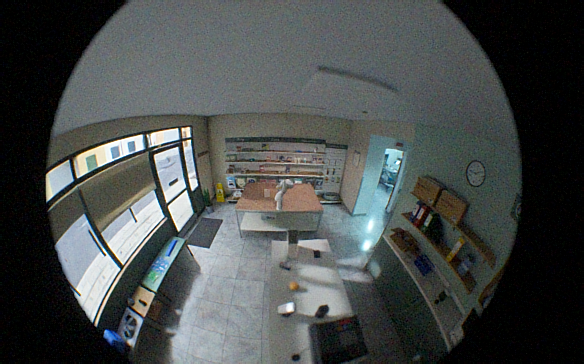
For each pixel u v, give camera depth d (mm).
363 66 480
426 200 1174
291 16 221
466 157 657
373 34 223
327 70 599
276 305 938
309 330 660
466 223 609
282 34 324
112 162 883
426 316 477
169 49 259
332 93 1030
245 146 3889
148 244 1487
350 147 3840
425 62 218
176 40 226
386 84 605
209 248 2456
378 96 813
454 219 706
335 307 889
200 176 3483
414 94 565
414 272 1021
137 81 365
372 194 3449
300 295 1039
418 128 1435
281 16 222
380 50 298
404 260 1242
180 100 1133
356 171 3533
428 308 524
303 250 1589
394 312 998
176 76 534
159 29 128
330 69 596
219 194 4145
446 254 729
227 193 4507
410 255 1286
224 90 1086
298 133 3839
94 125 463
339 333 562
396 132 1962
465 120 400
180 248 1837
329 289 1081
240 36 318
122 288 621
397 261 1351
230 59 500
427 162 1337
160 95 764
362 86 700
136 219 1264
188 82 691
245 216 3247
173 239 1973
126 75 247
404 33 147
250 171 4077
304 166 4199
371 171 3172
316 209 2647
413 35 131
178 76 543
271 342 601
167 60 330
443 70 181
